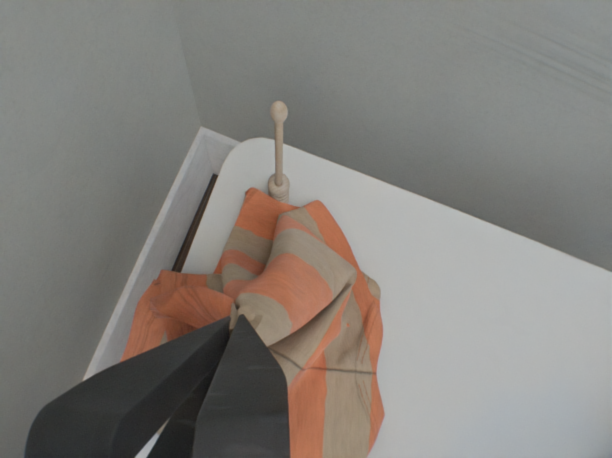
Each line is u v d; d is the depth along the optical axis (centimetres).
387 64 51.0
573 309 32.7
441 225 34.4
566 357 30.9
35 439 6.6
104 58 44.8
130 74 50.8
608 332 32.2
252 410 7.1
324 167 35.3
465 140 56.4
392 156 65.4
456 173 62.8
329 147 69.8
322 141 69.2
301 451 22.7
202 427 6.7
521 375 30.0
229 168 34.2
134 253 65.8
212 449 6.5
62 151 42.1
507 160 56.3
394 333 30.2
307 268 20.6
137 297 68.5
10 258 38.5
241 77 63.5
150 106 58.1
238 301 15.0
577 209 58.4
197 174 81.6
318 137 68.7
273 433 6.6
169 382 8.8
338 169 35.4
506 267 33.5
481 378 29.6
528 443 28.1
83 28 40.0
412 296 31.5
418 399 28.5
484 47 43.9
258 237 31.5
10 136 34.6
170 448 10.3
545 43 40.6
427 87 51.5
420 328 30.6
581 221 60.2
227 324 13.1
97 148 48.2
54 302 47.6
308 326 24.7
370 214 34.0
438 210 34.9
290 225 25.1
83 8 39.2
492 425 28.3
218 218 32.3
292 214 30.4
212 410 7.1
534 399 29.4
